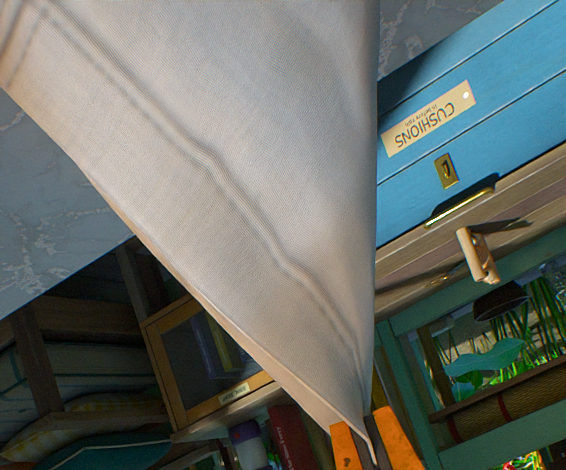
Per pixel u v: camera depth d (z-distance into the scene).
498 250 2.270
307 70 0.167
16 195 0.645
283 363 0.161
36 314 2.467
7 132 0.567
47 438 2.764
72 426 2.459
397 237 1.966
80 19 0.170
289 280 0.167
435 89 1.908
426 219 1.931
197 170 0.167
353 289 0.172
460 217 1.892
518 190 1.864
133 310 2.852
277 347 0.162
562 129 1.783
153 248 0.185
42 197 0.662
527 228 2.173
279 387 2.456
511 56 1.826
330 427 0.170
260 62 0.166
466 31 1.870
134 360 2.848
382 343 2.699
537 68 1.801
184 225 0.166
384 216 1.979
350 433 0.167
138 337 2.868
